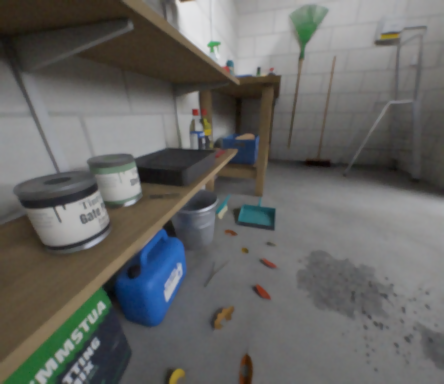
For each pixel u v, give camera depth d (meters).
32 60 0.386
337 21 1.984
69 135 0.526
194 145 0.895
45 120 0.454
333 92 2.250
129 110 0.730
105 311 0.415
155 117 0.891
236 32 2.169
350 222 1.180
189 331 0.594
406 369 0.504
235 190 1.676
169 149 0.895
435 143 1.822
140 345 0.559
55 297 0.236
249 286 0.748
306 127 2.488
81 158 0.566
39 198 0.264
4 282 0.258
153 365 0.515
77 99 0.537
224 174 1.560
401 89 2.071
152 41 0.405
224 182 1.870
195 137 0.878
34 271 0.275
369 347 0.552
